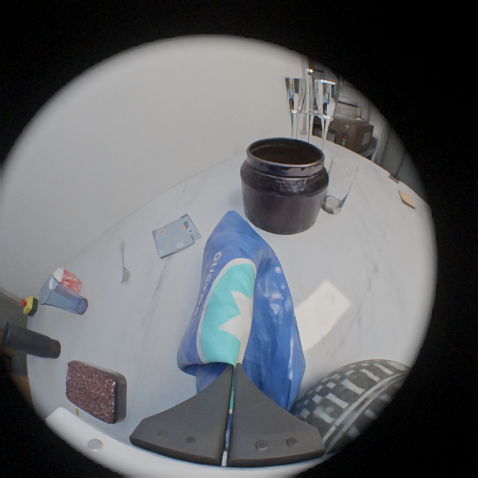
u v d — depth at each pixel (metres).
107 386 0.240
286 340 0.213
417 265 0.217
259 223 0.388
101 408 0.213
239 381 0.083
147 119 0.385
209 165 0.631
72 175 0.376
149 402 0.248
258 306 0.258
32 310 0.456
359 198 0.377
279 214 0.326
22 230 0.352
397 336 0.177
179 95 0.365
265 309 0.254
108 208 0.533
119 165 0.450
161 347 0.307
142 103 0.336
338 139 0.607
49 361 0.336
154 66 0.250
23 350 0.223
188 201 0.539
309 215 0.319
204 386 0.169
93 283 0.454
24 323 1.343
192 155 0.562
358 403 0.078
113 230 0.574
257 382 0.224
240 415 0.053
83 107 0.249
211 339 0.122
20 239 0.361
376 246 0.289
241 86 0.405
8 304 1.036
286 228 0.355
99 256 0.515
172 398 0.247
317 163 0.234
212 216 0.469
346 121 0.505
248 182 0.319
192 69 0.301
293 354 0.195
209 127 0.503
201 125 0.484
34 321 0.450
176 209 0.531
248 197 0.356
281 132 0.652
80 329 0.375
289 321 0.225
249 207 0.380
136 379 0.279
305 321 0.267
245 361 0.250
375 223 0.319
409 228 0.270
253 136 0.612
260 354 0.241
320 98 0.203
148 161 0.496
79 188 0.419
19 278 0.429
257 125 0.575
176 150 0.517
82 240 0.549
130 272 0.435
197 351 0.134
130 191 0.539
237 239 0.222
